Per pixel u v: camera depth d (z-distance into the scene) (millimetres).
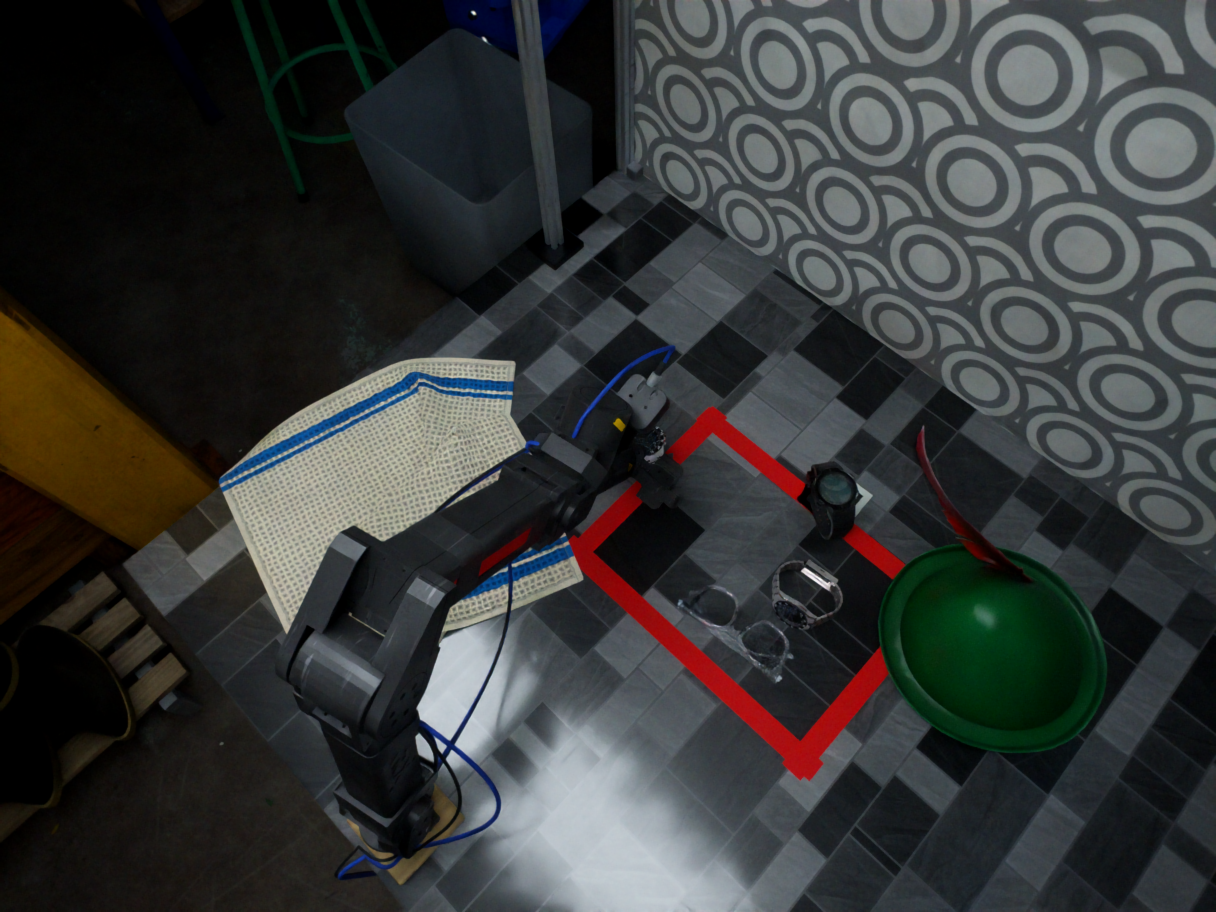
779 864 824
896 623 922
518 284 1133
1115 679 896
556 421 1041
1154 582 941
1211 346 748
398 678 508
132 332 1958
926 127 806
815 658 910
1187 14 585
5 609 1500
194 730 1569
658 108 1082
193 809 1509
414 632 507
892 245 948
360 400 1055
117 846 1485
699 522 980
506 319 1108
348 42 1768
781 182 1010
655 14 966
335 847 1479
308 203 2119
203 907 1442
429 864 829
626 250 1154
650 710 890
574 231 1170
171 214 2111
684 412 1044
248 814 1504
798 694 894
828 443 1022
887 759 865
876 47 784
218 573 963
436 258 1857
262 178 2158
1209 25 580
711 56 948
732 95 967
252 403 1871
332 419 1044
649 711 889
